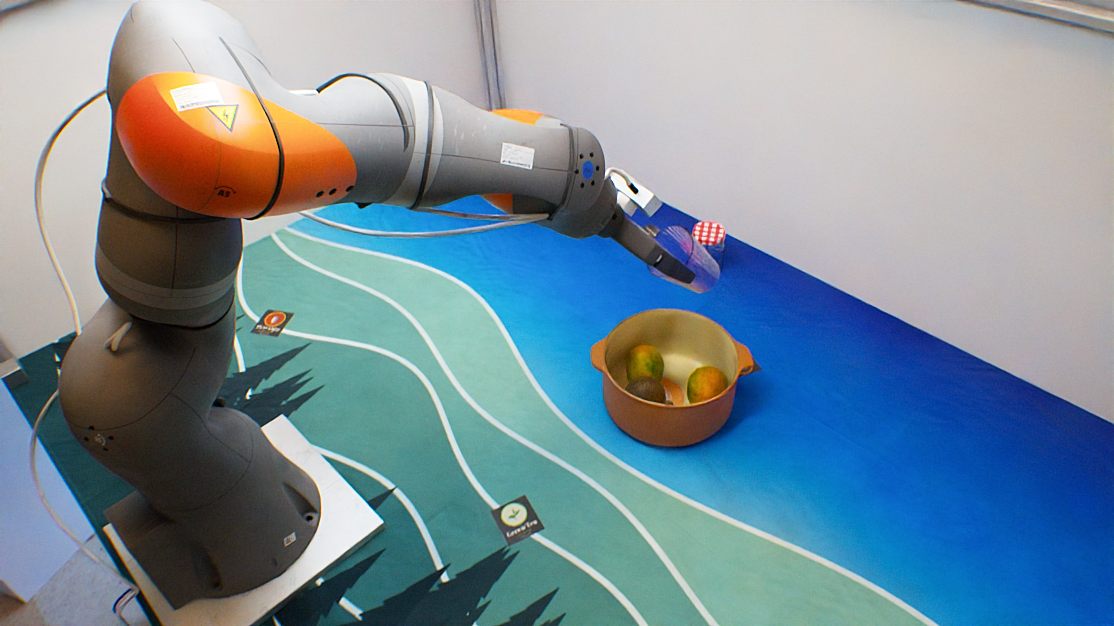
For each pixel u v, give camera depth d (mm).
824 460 1274
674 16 1532
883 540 1165
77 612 2058
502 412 1381
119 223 750
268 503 1113
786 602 1101
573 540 1187
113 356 882
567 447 1317
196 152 619
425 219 1826
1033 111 1145
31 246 1460
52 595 2098
